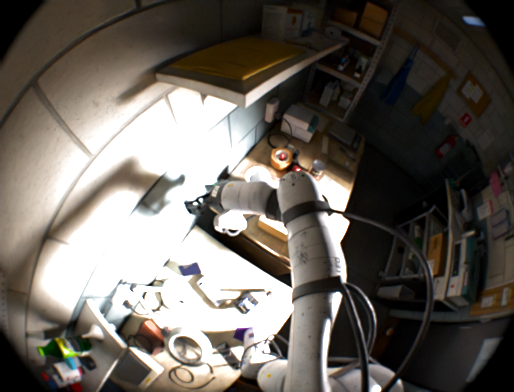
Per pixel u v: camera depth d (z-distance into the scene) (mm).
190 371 465
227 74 196
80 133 164
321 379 66
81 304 251
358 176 1916
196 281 682
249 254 1148
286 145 904
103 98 171
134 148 297
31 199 99
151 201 437
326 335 102
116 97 194
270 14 261
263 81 204
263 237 718
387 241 1556
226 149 679
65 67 74
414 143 1592
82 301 256
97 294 323
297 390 68
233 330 592
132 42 146
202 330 581
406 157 1842
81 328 215
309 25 355
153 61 209
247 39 300
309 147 949
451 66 469
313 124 856
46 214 138
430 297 71
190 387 411
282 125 948
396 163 2050
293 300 156
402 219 1465
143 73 210
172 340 318
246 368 295
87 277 274
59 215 170
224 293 658
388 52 993
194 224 792
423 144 1483
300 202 235
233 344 560
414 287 878
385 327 1101
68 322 184
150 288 500
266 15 267
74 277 226
